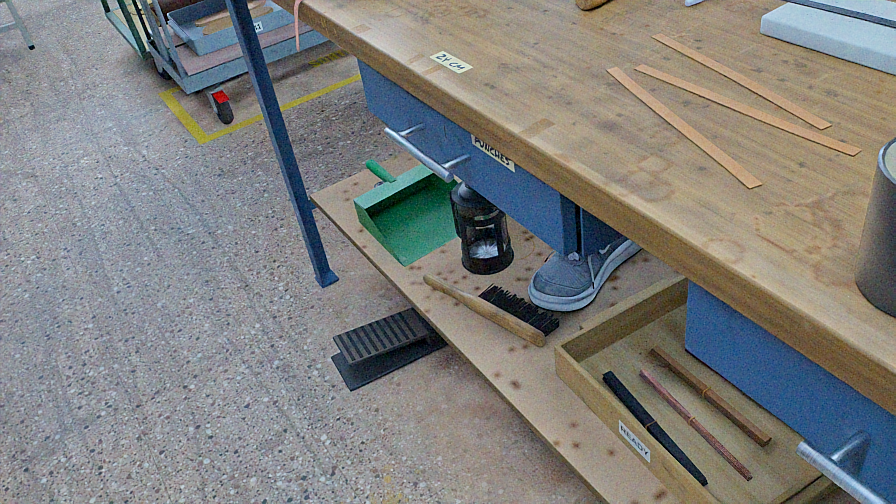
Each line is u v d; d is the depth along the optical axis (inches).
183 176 98.62
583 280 56.56
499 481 58.19
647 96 29.71
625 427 46.67
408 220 68.68
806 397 22.42
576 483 57.16
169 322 77.34
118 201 96.18
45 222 94.81
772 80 29.50
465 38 36.13
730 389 49.74
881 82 28.34
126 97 119.01
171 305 79.33
